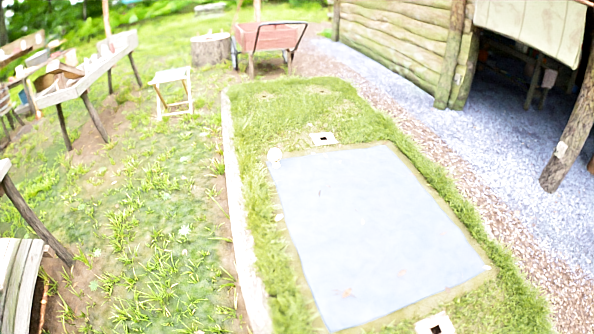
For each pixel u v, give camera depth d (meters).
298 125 1.551
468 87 2.461
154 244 1.242
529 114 2.794
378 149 1.366
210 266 1.169
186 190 1.596
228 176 1.237
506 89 3.550
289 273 0.796
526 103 2.835
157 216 1.406
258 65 3.628
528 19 1.262
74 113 2.598
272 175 1.190
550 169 1.495
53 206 1.355
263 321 0.620
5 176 0.629
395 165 1.255
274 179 1.169
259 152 1.321
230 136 1.417
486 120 2.548
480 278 0.726
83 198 1.461
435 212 1.004
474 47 2.158
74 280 0.949
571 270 0.919
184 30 7.008
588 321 0.564
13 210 1.234
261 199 1.025
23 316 0.484
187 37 5.894
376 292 0.731
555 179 1.449
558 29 1.031
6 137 2.193
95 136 2.126
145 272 1.092
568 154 1.301
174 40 5.853
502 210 1.432
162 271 1.113
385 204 1.052
